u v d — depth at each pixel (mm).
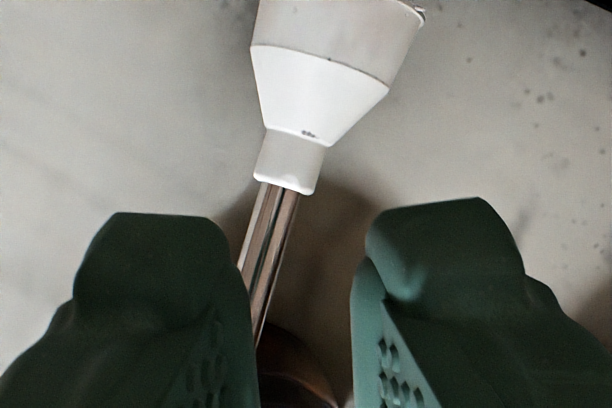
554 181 252
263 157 195
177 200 222
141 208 220
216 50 211
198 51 210
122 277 107
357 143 231
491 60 233
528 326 114
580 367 108
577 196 256
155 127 213
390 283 114
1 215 209
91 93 205
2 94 198
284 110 191
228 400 117
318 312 245
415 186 240
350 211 237
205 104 215
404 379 111
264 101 194
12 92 199
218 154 221
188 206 223
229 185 225
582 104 246
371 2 187
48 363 104
